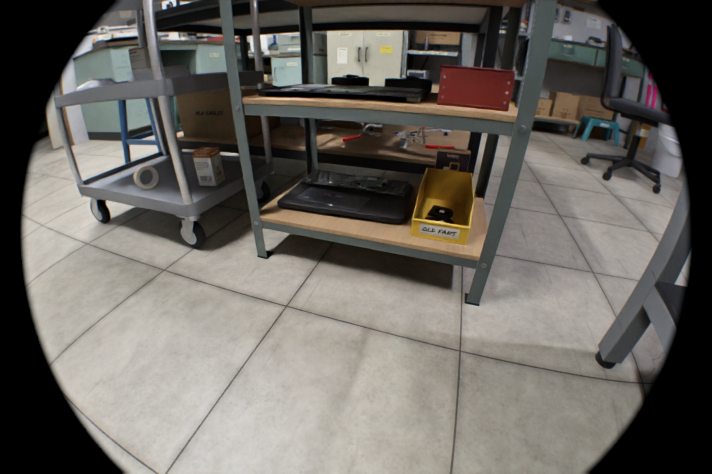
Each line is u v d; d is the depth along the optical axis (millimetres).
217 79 759
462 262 656
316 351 579
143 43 1014
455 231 663
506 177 534
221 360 551
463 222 762
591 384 500
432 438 435
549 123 2936
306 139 1010
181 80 650
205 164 897
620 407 447
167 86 618
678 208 374
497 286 758
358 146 1147
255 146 1190
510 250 908
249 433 435
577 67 2589
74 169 881
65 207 1134
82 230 965
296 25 1520
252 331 618
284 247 901
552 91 2607
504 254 888
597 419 437
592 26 2343
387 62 2753
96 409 430
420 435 440
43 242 885
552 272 810
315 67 2854
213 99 1170
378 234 709
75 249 858
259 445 420
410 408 480
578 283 766
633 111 1351
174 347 569
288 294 720
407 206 800
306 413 469
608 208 1216
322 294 723
